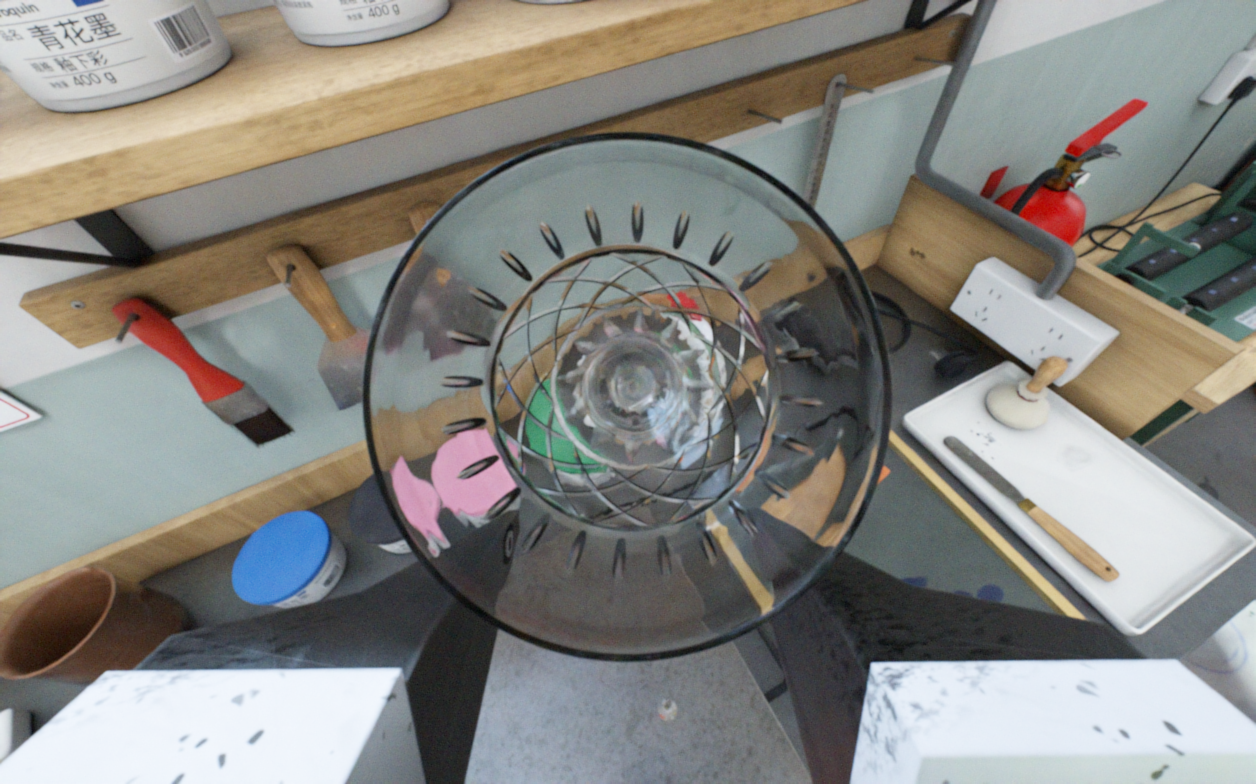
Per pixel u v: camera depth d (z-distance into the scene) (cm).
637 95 49.4
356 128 23.4
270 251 42.1
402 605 7.8
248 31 29.7
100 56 21.6
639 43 26.6
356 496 60.2
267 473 61.1
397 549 59.5
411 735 6.4
